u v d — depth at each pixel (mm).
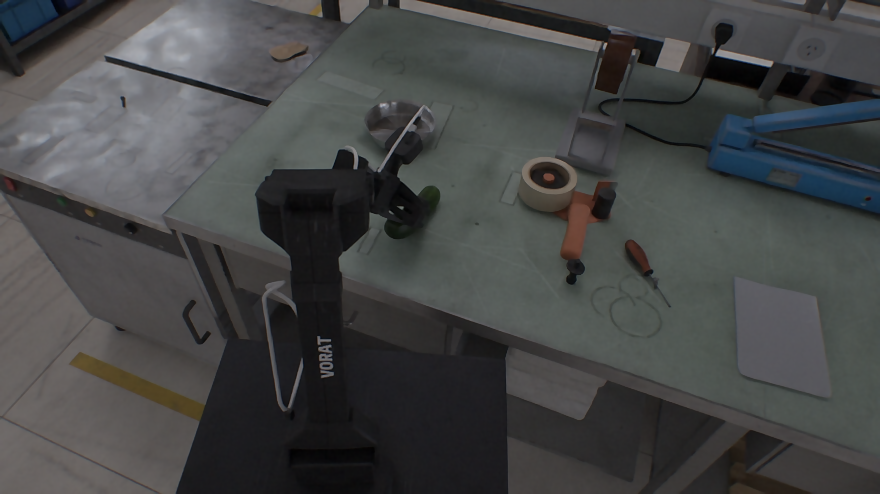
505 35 1510
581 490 1549
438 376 852
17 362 1731
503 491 747
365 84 1339
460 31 1515
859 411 839
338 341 550
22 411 1631
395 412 813
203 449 768
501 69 1402
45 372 1714
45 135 1286
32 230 1440
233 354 863
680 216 1092
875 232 1085
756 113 1324
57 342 1782
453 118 1266
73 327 1820
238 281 1183
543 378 1395
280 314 1722
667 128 1272
